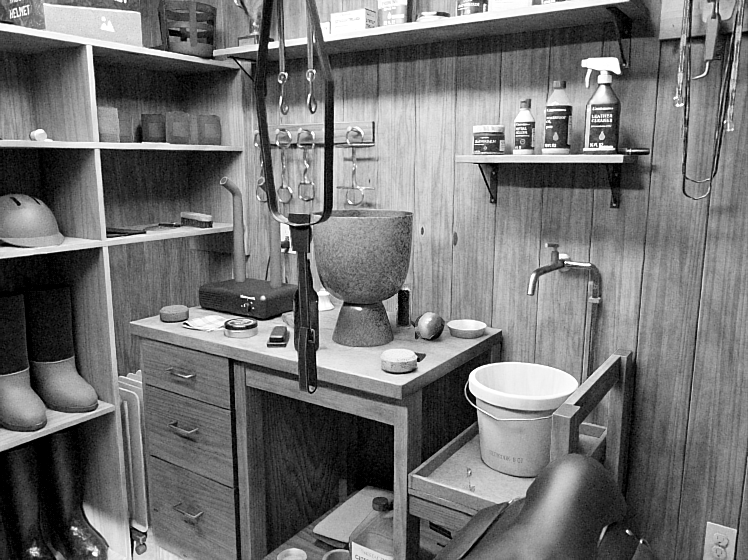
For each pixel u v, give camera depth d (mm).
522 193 1843
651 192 1648
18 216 1826
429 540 2032
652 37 1592
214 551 1964
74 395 1993
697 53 1543
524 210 1847
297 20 2204
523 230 1858
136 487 2279
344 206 2215
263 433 1943
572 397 1373
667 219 1636
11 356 1904
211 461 1905
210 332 1891
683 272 1634
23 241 1818
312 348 1122
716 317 1607
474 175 1920
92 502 2237
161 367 1974
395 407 1509
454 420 2091
